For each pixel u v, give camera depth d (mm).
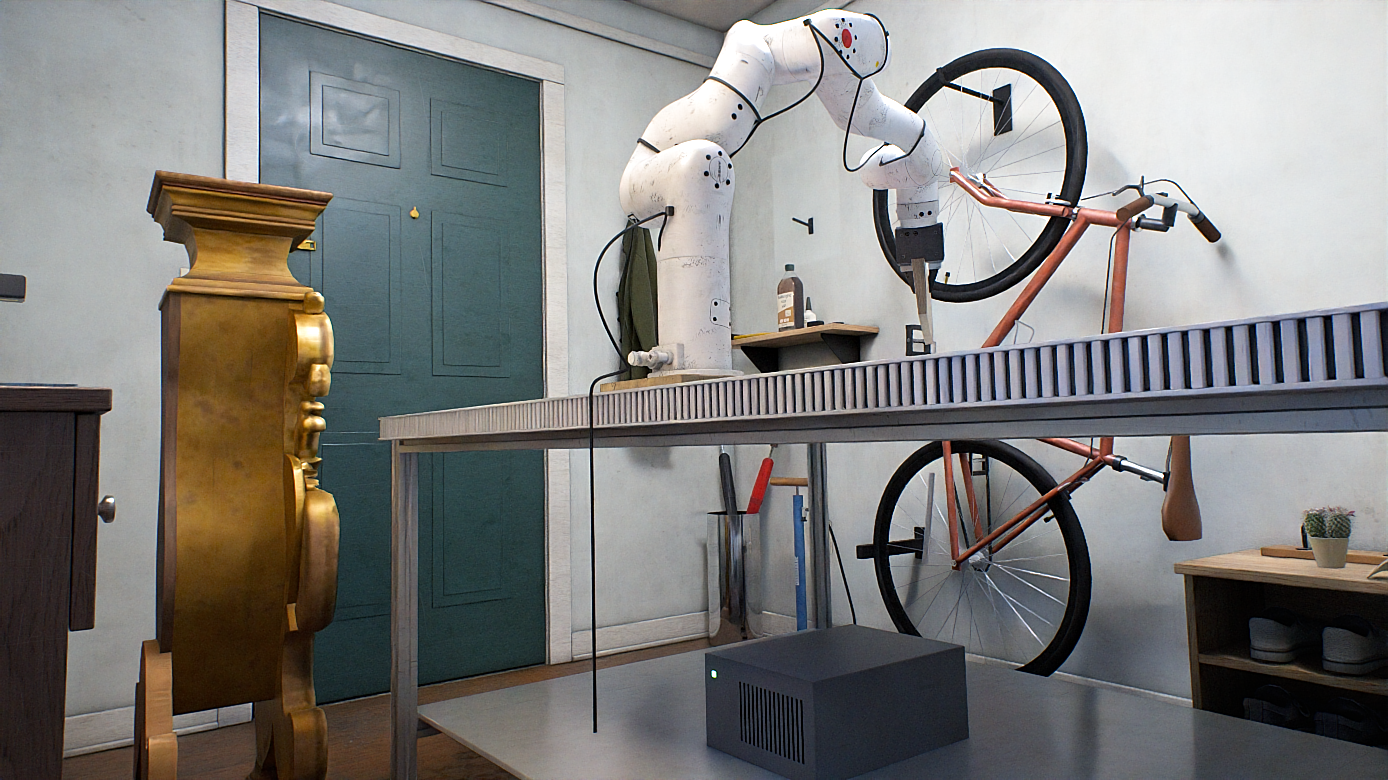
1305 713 1870
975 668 2010
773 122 3514
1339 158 2015
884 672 1427
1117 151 2411
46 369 2339
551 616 3108
